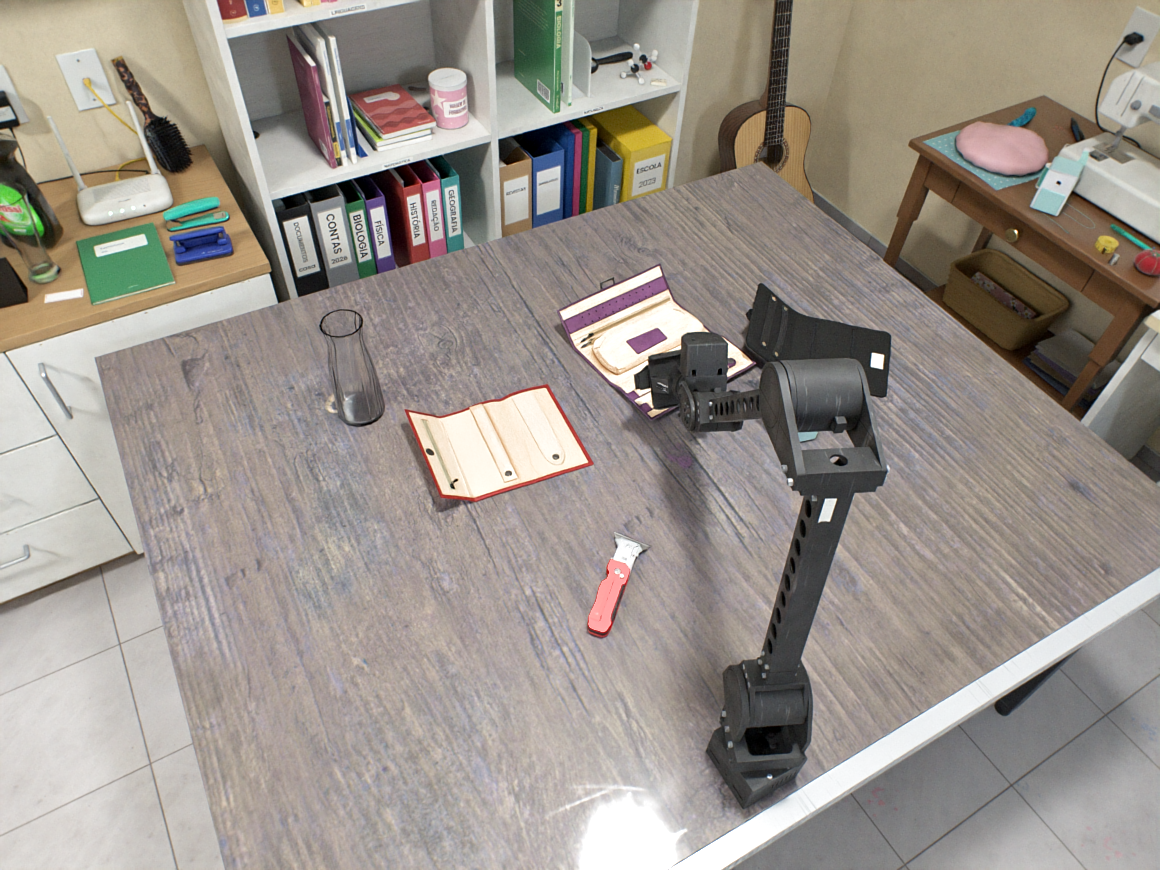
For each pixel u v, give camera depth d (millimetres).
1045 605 1267
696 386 1239
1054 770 1834
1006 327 2390
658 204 1917
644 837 1035
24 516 1804
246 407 1474
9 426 1643
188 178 1869
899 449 1460
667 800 1065
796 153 2630
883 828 1744
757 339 1555
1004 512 1378
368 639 1195
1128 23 2039
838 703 1156
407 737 1106
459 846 1022
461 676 1164
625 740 1113
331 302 1662
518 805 1055
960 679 1185
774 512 1363
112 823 1703
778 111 2520
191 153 1935
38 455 1720
